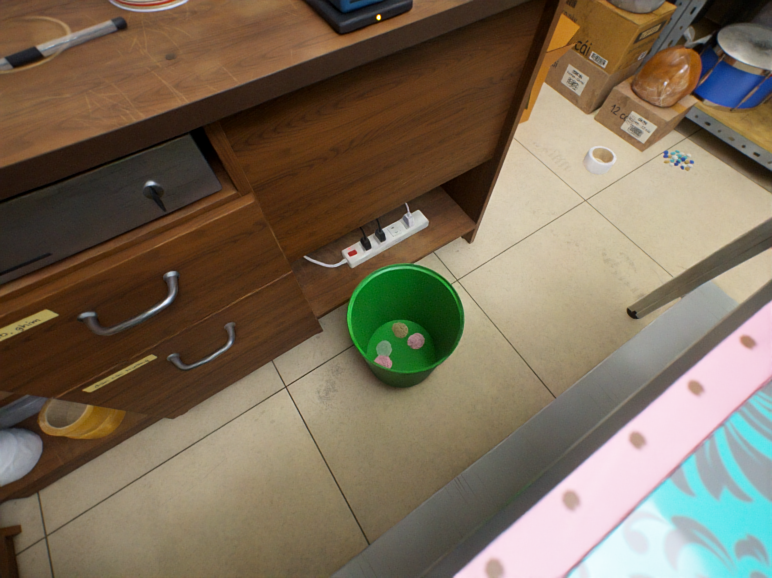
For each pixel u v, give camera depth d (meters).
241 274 0.572
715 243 1.181
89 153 0.317
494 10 0.452
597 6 1.240
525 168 1.319
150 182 0.394
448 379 0.964
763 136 1.241
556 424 0.695
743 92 1.236
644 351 0.765
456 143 0.712
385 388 0.951
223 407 0.921
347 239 1.019
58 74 0.346
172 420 0.904
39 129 0.312
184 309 0.556
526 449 0.674
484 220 1.207
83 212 0.378
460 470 0.865
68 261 0.416
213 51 0.369
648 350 0.766
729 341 0.152
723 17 1.537
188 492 0.833
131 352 0.562
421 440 0.894
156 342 0.586
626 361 0.754
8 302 0.398
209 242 0.480
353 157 0.576
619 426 0.141
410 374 0.727
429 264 1.125
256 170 0.487
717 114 1.291
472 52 0.547
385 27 0.394
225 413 0.914
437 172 0.755
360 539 0.798
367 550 0.599
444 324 0.875
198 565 0.773
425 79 0.535
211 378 0.790
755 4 1.445
